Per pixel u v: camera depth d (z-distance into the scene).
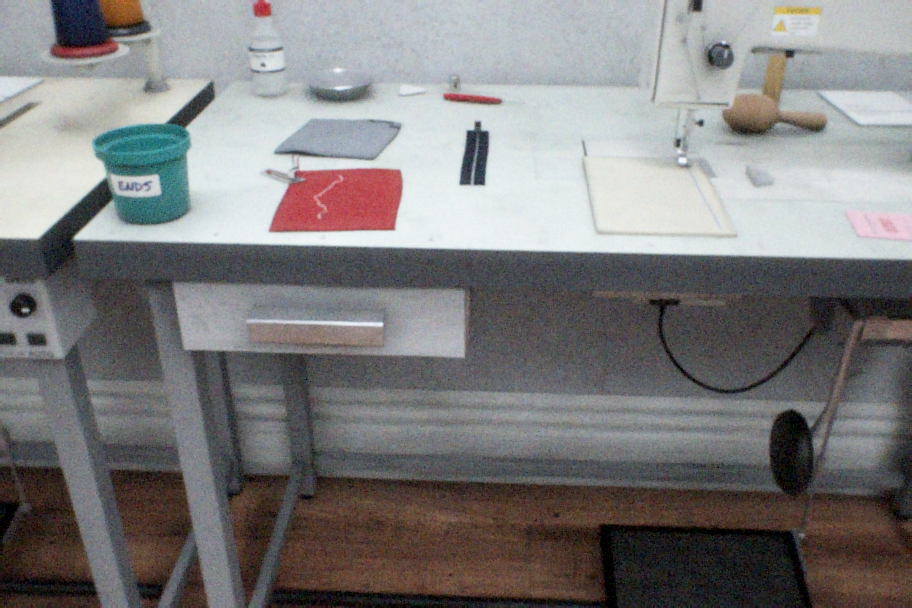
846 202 0.864
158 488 1.599
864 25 0.823
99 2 0.975
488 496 1.584
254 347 0.842
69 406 0.927
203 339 0.840
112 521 1.028
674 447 1.558
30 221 0.814
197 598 1.373
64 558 1.446
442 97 1.187
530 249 0.766
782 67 1.120
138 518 1.530
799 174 0.933
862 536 1.500
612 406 1.526
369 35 1.239
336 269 0.782
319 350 0.841
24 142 1.013
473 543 1.480
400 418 1.556
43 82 1.245
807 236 0.793
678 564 1.286
